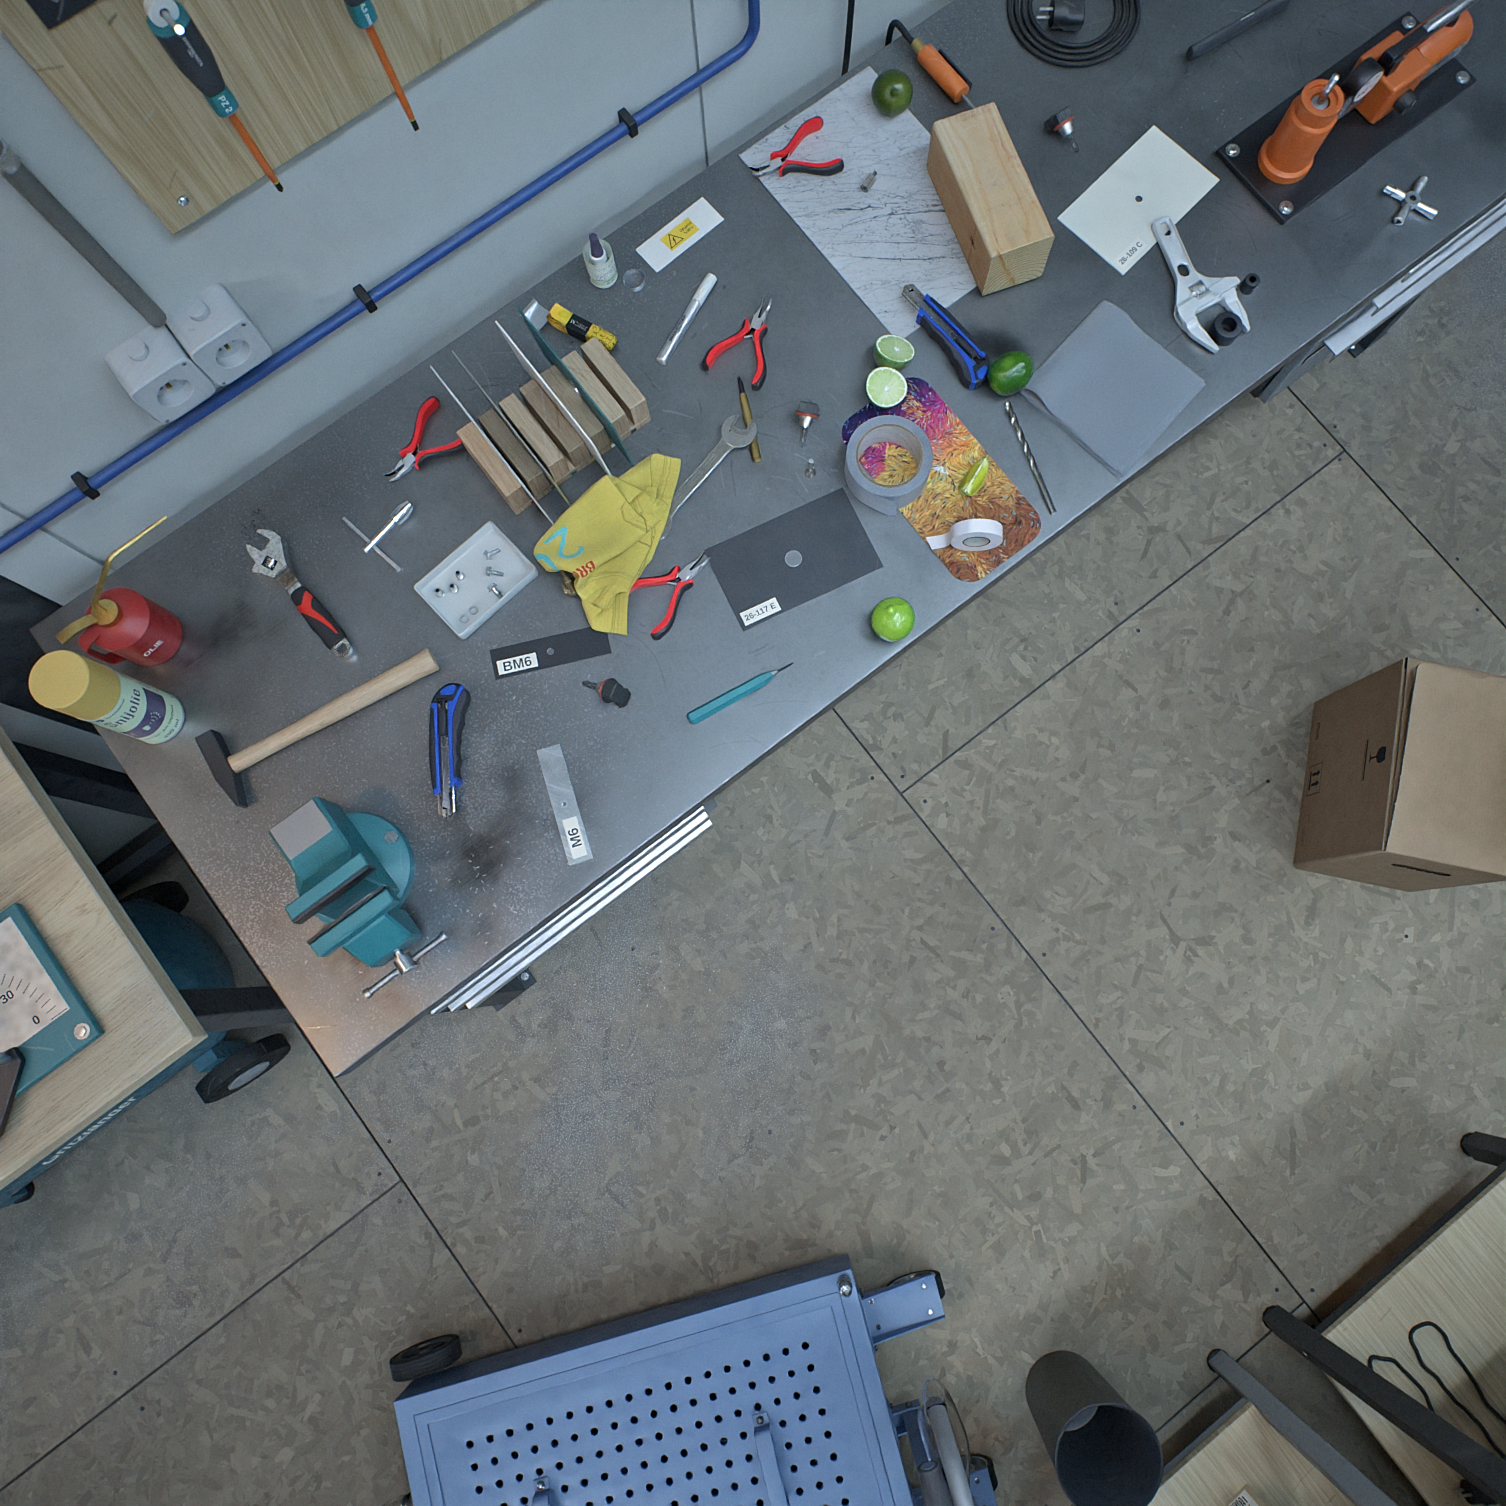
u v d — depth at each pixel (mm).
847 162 1563
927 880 2275
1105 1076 2211
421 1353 2048
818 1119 2195
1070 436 1498
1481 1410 1925
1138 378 1507
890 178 1559
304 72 1090
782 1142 2187
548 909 1389
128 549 1516
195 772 1416
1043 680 2347
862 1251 2154
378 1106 2195
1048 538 1475
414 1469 1917
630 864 1504
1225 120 1580
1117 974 2245
